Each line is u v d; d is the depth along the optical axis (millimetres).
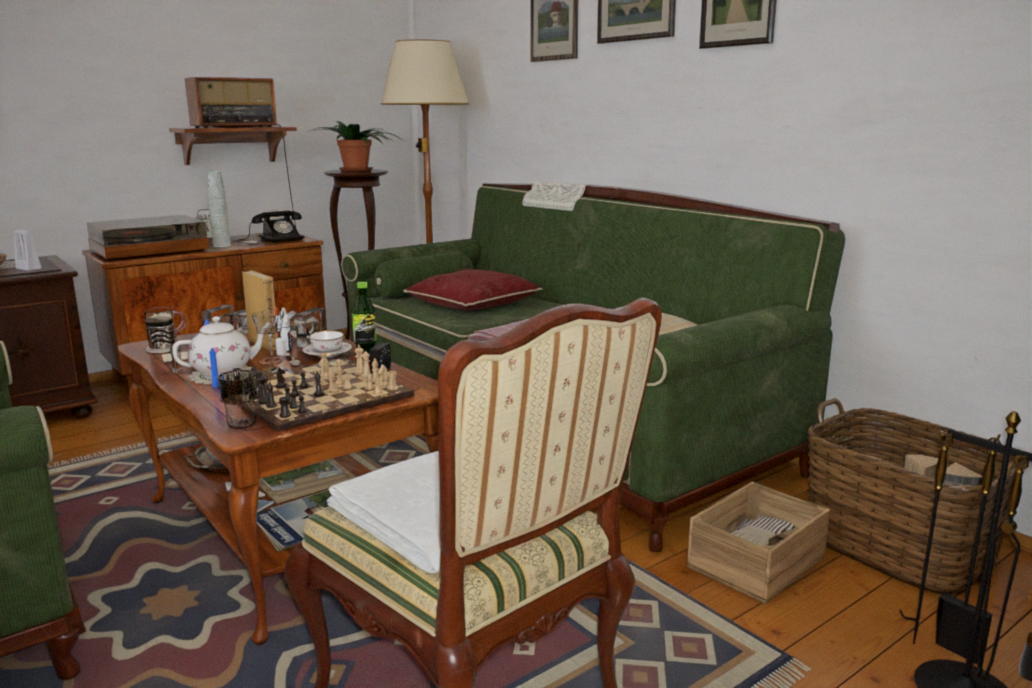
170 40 3611
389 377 1974
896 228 2415
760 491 2343
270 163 4011
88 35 3413
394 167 4440
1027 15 2050
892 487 2083
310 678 1759
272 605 2020
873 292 2508
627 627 1929
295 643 1875
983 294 2251
